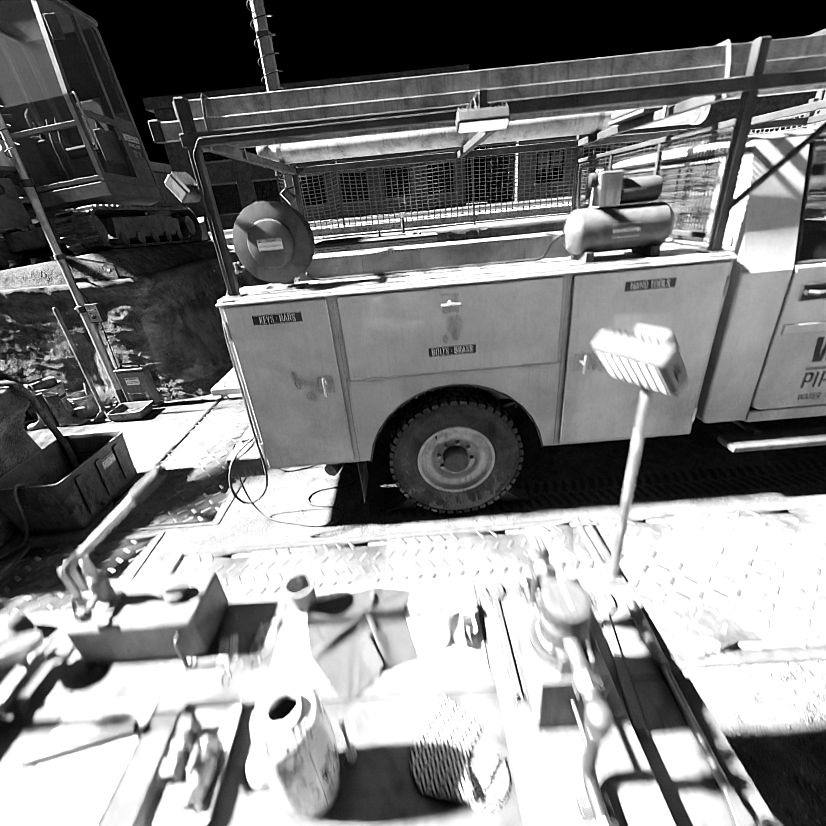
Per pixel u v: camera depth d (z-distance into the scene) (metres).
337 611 1.059
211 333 5.345
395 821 0.691
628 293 1.968
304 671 0.928
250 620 1.062
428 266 3.467
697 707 0.801
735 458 2.877
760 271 1.968
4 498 2.635
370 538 2.482
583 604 0.690
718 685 1.608
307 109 1.817
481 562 2.245
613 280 1.940
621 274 1.928
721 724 1.494
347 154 3.043
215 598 1.036
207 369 4.962
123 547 2.599
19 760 0.821
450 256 3.435
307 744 0.611
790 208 1.911
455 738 0.785
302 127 1.706
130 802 0.745
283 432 2.271
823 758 1.384
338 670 0.923
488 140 3.022
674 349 0.699
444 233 7.007
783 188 1.892
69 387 4.718
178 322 4.818
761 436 2.392
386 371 2.122
